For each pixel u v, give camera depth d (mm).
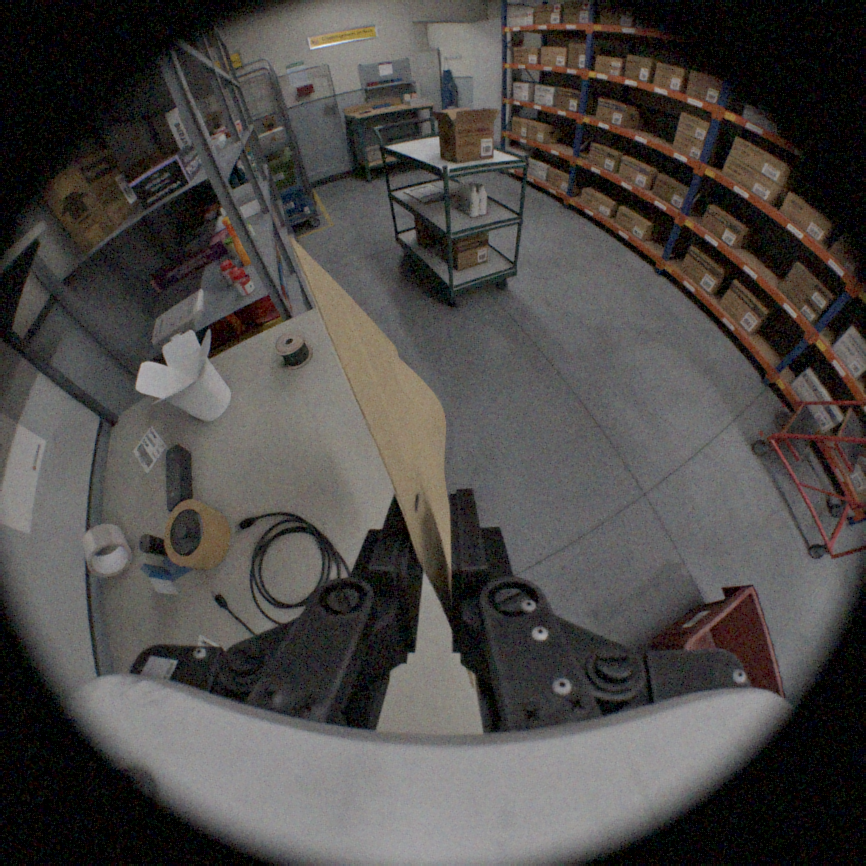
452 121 982
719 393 1436
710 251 1578
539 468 1349
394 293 1998
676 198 1501
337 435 498
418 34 2826
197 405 493
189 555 364
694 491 1200
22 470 273
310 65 2003
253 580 394
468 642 53
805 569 865
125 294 742
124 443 540
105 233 449
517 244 1600
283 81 2054
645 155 1773
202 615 366
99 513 464
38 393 341
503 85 2110
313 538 421
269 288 770
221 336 1269
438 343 1742
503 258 1813
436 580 74
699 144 1074
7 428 253
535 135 2308
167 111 463
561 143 2328
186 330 768
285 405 538
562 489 1292
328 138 2849
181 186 476
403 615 62
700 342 1629
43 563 261
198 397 481
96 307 588
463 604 57
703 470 1241
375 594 59
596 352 1633
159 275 884
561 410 1476
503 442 1424
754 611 672
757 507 1095
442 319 1835
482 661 51
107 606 362
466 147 1111
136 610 363
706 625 691
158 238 953
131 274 757
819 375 1065
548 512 1252
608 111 1484
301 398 541
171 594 381
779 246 1188
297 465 479
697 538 1095
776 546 976
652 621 968
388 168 3497
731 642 758
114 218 450
